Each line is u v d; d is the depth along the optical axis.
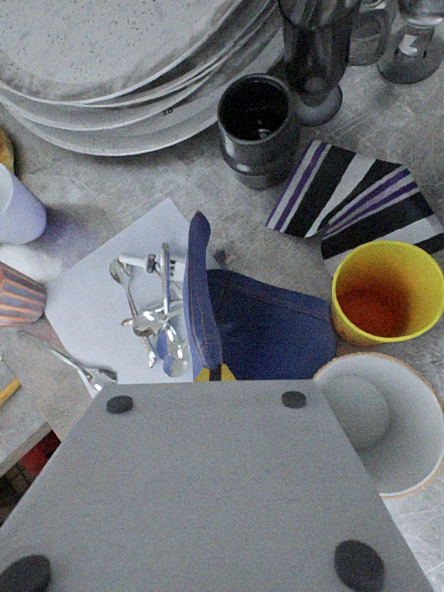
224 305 0.431
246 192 0.479
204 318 0.219
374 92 0.477
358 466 0.072
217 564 0.053
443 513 0.373
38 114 0.519
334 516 0.061
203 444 0.078
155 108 0.477
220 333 0.429
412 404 0.334
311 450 0.076
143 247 0.486
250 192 0.478
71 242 0.505
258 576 0.052
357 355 0.308
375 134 0.466
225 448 0.077
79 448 0.078
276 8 0.490
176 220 0.487
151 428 0.084
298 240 0.453
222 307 0.431
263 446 0.078
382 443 0.378
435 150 0.449
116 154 0.489
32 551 0.056
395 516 0.378
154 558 0.054
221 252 0.467
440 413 0.289
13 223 0.451
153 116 0.500
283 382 0.106
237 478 0.069
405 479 0.297
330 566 0.053
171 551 0.055
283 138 0.401
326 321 0.407
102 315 0.475
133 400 0.097
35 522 0.061
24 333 0.476
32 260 0.509
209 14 0.403
